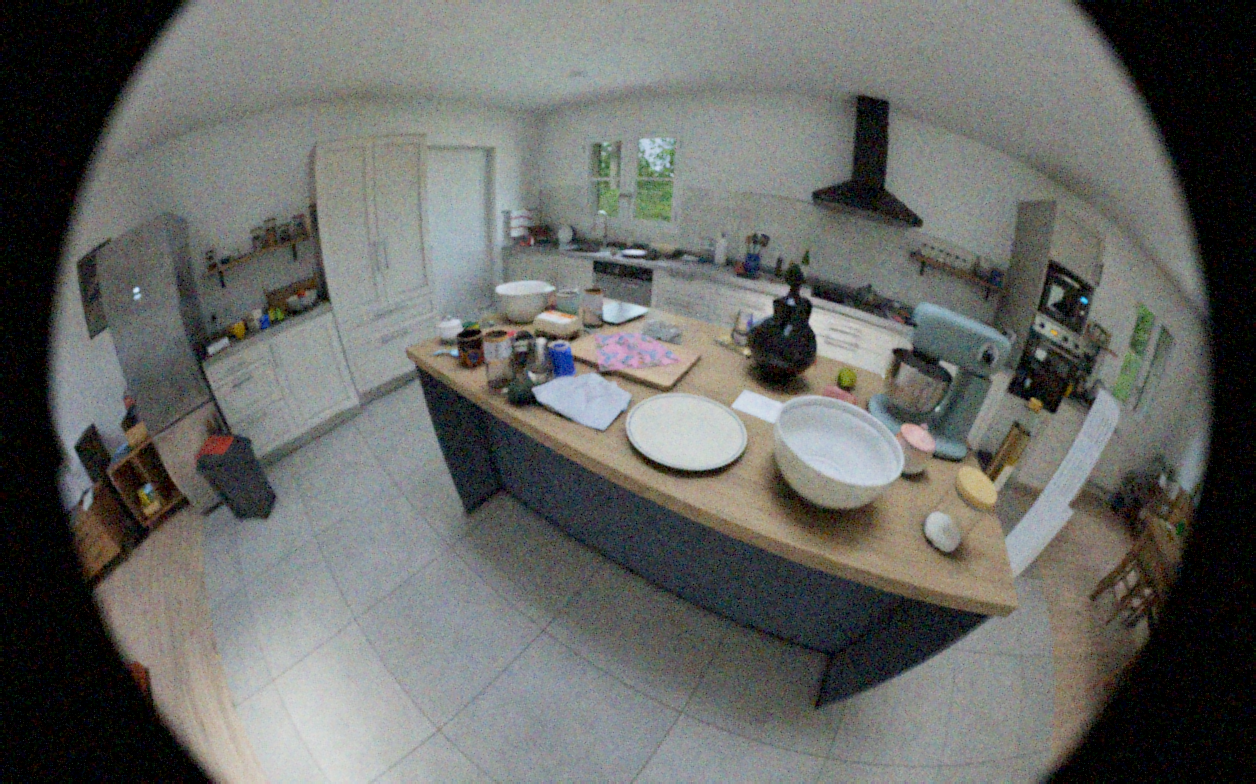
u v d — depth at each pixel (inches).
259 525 38.50
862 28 27.82
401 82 56.67
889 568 15.08
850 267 87.19
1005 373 50.42
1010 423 52.47
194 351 29.76
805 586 31.43
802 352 31.85
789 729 24.35
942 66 25.48
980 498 12.63
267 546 35.54
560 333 42.18
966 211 57.31
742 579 36.59
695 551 39.03
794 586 32.35
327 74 34.67
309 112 45.37
